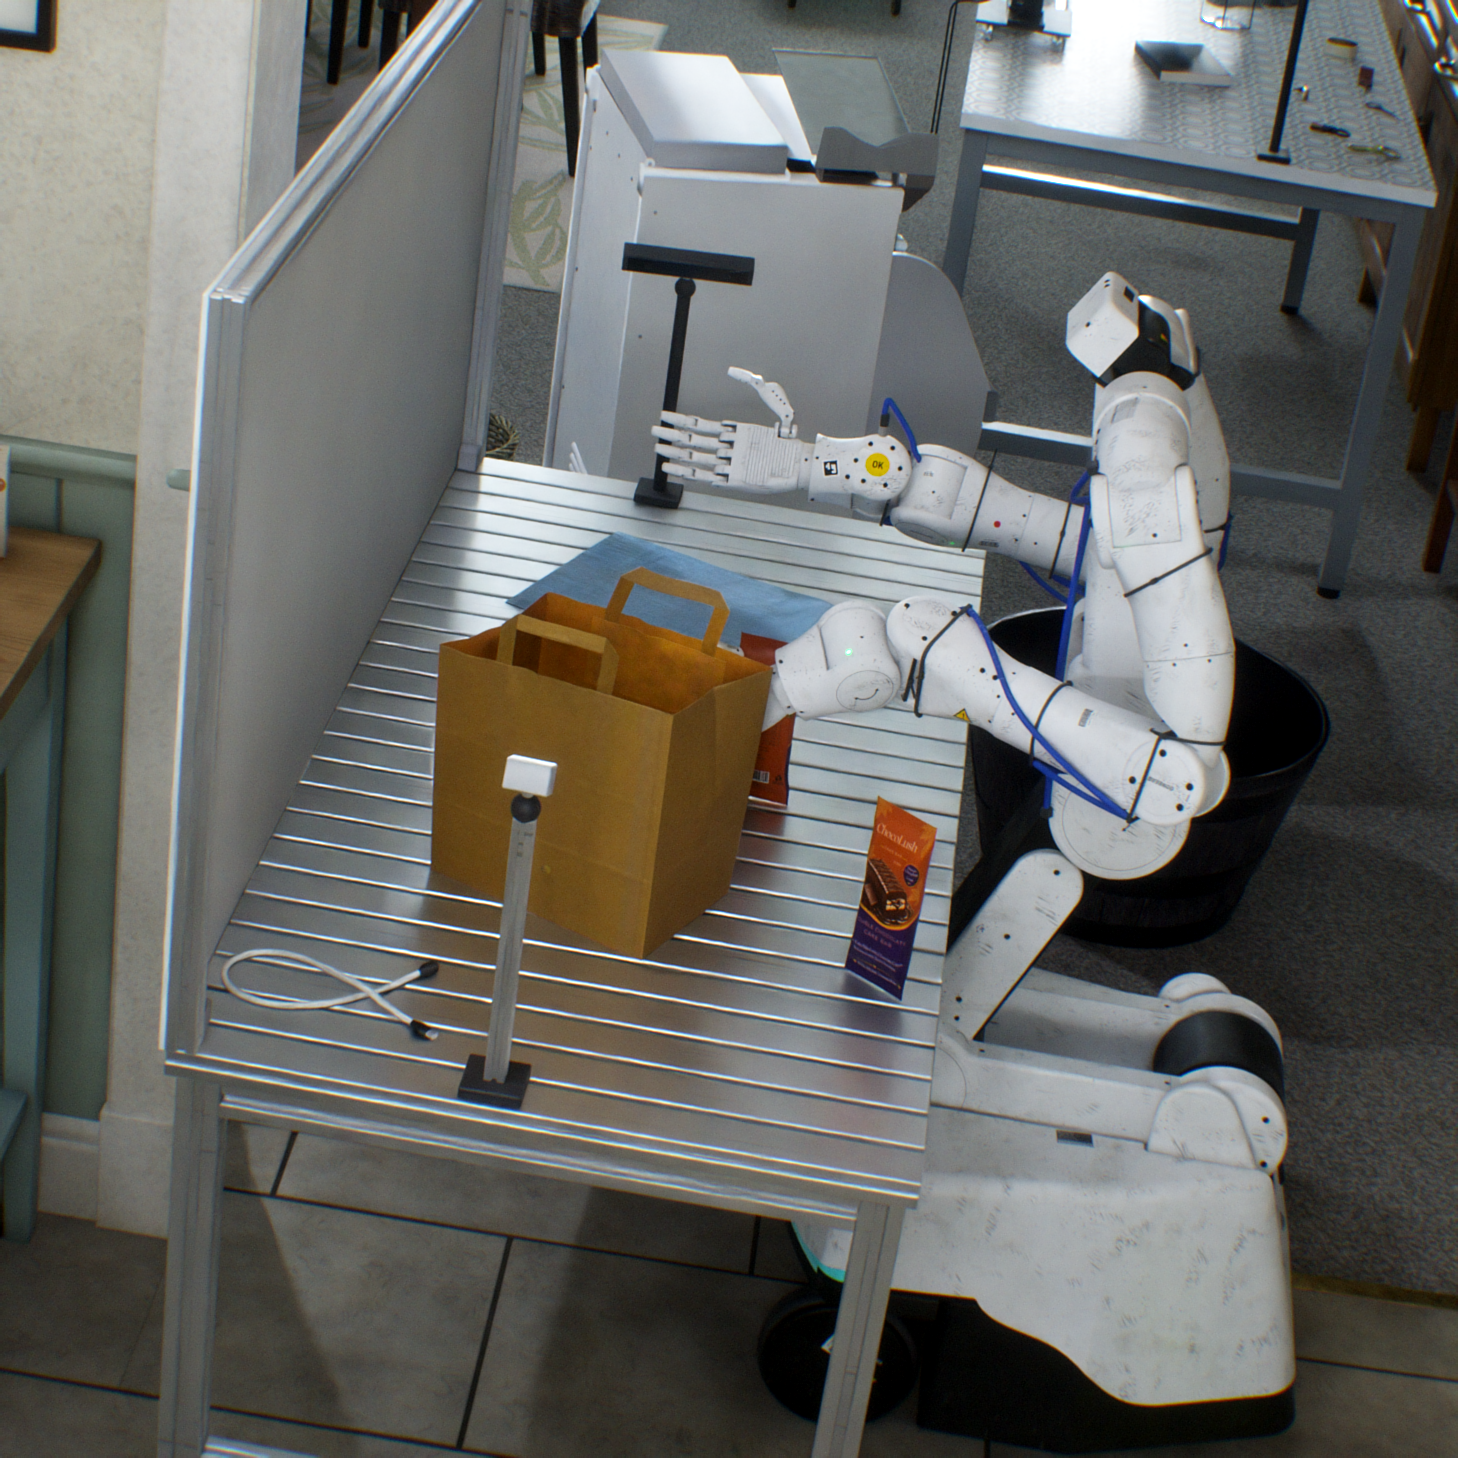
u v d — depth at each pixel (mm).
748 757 3239
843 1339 2986
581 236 5332
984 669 3217
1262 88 6091
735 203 4823
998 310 7188
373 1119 2945
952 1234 3501
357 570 3570
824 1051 3073
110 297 3340
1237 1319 3586
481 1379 3662
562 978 3130
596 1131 2913
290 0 3344
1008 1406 3568
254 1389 3593
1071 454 5924
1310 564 6117
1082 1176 3521
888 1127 2970
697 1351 3759
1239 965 4724
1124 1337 3549
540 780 2792
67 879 3640
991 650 3222
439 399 3971
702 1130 2928
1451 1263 4103
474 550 3998
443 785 3232
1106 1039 3752
